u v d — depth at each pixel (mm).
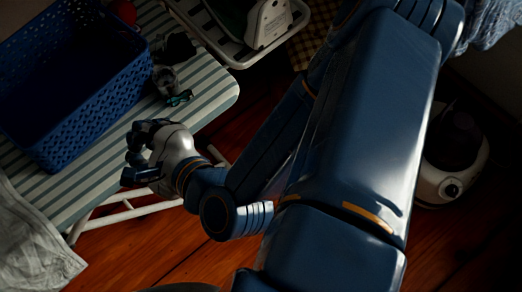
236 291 322
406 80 450
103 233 1858
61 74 1092
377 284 346
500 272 1754
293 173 428
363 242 353
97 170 1008
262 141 652
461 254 1784
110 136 1037
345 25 503
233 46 1135
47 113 1055
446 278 1753
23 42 1029
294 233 349
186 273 1790
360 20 492
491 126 1879
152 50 1118
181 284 573
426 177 1682
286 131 627
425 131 435
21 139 1033
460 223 1828
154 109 1059
